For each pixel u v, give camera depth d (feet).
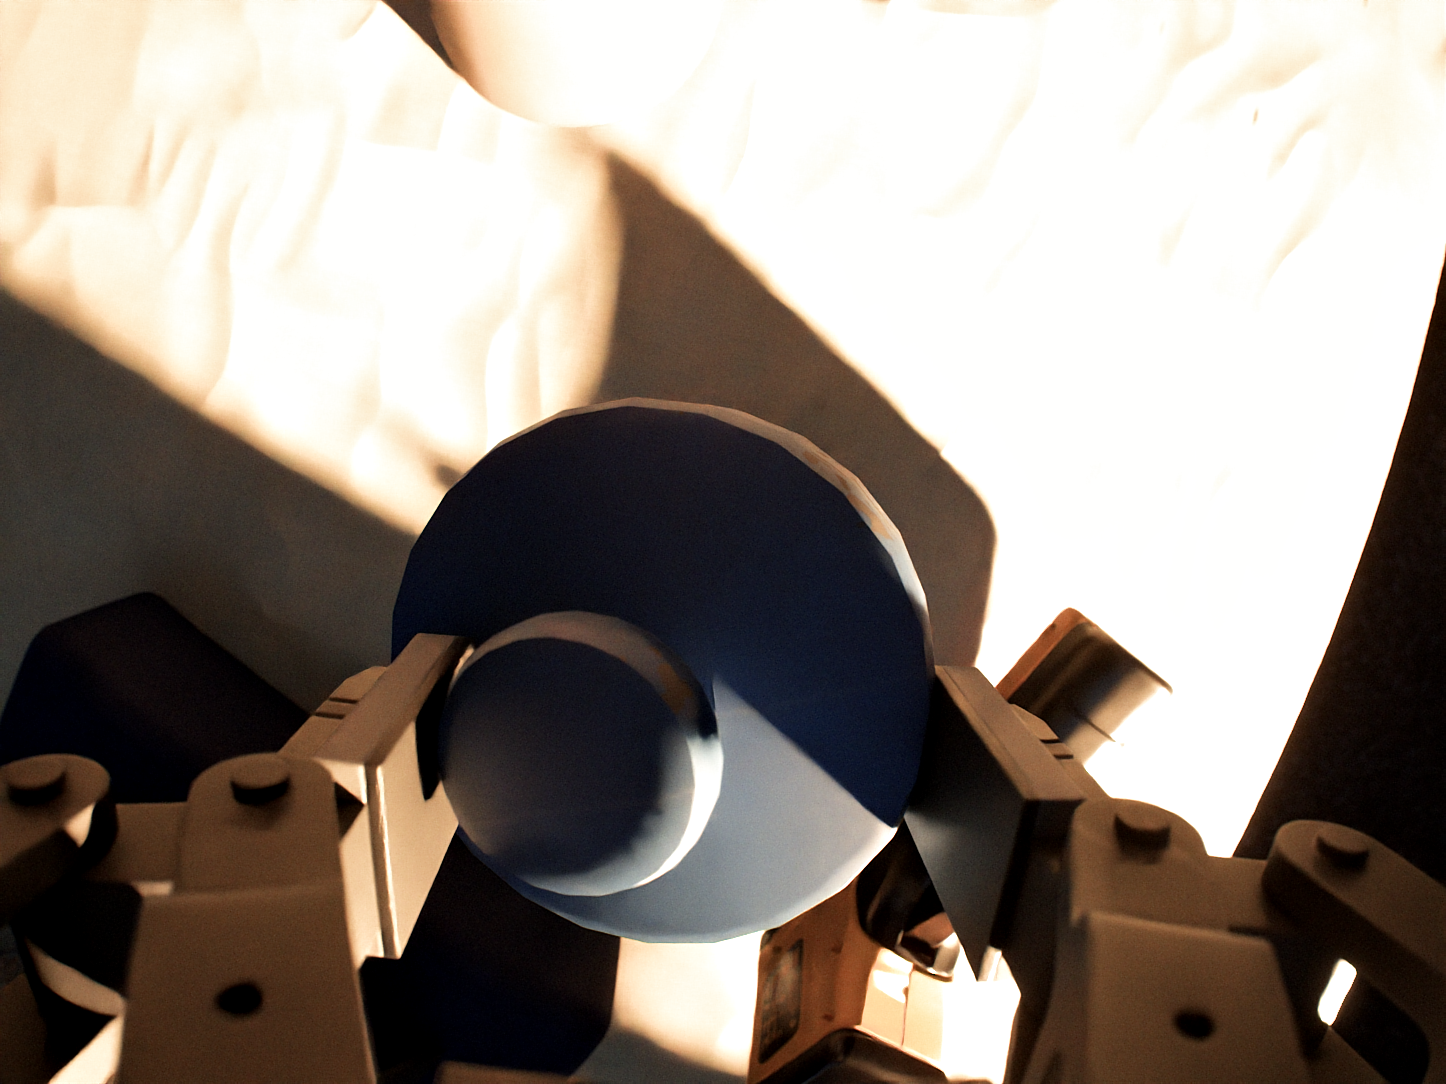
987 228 0.799
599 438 0.336
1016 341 0.813
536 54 0.621
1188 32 0.777
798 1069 0.622
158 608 0.776
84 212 0.763
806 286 0.801
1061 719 0.696
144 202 0.766
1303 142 0.794
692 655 0.332
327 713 0.280
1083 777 0.276
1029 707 0.720
